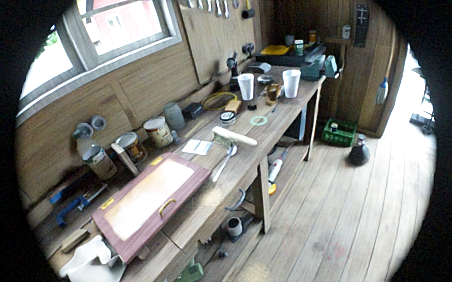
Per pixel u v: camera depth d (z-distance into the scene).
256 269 1.166
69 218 0.646
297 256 1.176
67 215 0.660
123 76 0.804
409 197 1.270
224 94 1.219
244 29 1.330
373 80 1.582
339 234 1.221
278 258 1.192
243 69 1.457
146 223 0.539
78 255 0.497
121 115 0.853
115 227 0.544
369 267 1.009
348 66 1.655
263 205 1.076
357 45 1.398
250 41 1.431
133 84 0.853
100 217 0.583
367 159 1.566
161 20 0.902
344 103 1.898
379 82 1.556
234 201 0.763
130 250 0.480
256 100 1.074
